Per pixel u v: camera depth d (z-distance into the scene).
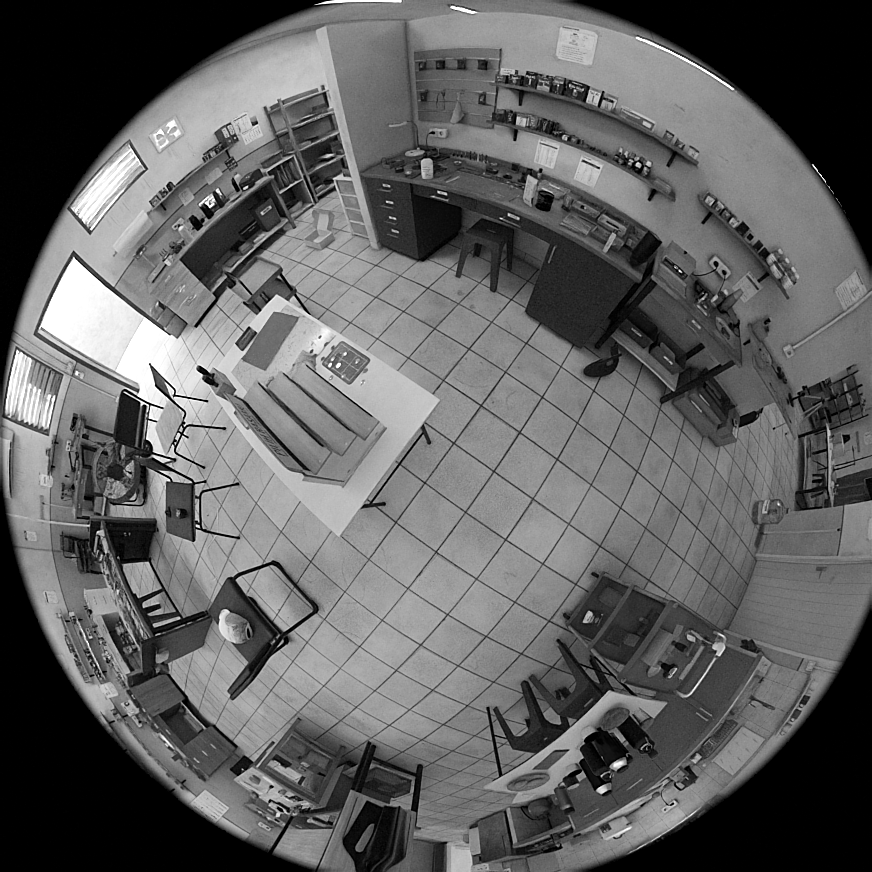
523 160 1.064
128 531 0.997
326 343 0.960
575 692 0.890
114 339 1.602
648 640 0.660
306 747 0.851
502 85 0.465
